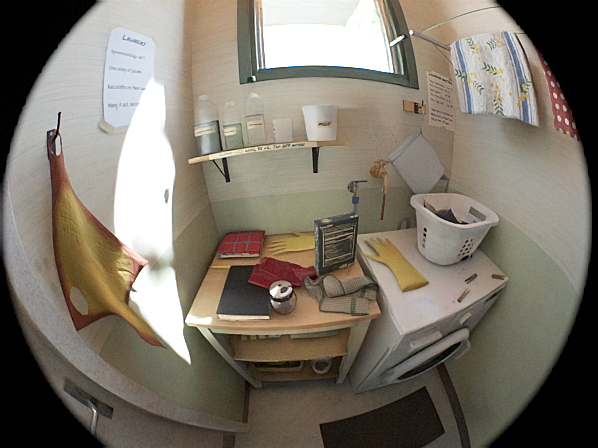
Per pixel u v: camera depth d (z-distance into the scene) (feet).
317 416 2.103
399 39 1.398
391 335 1.411
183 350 1.340
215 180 2.461
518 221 1.127
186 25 1.159
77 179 0.509
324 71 1.833
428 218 1.671
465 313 1.260
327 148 2.340
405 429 1.354
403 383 2.366
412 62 1.665
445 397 1.619
